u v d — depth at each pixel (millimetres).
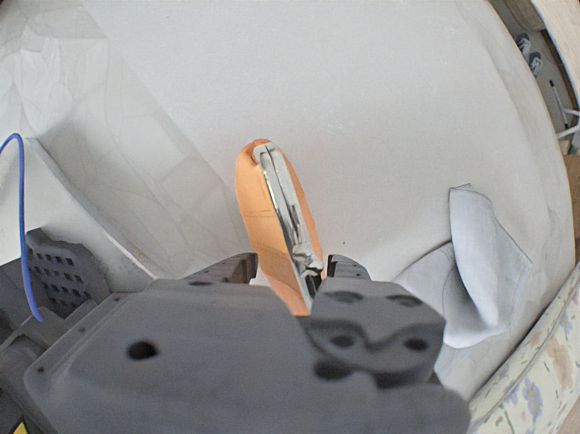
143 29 127
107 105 133
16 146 119
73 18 111
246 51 143
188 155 148
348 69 156
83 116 130
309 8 144
